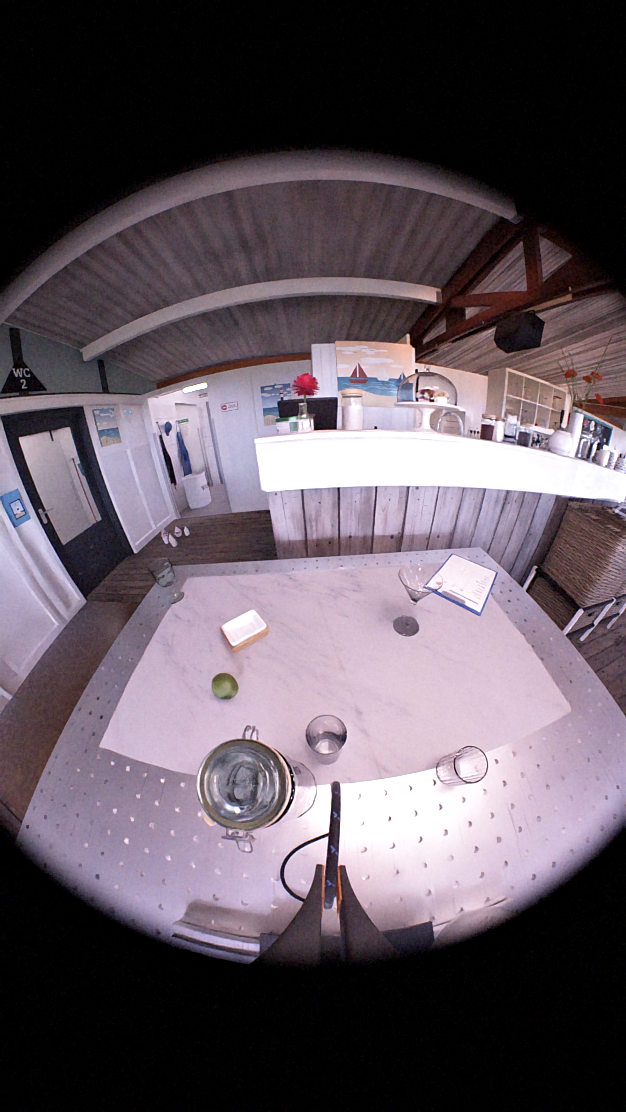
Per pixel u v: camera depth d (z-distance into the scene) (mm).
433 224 524
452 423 2659
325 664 551
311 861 192
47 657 753
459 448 867
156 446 2885
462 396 2498
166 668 537
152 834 197
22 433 996
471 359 2199
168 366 2385
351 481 973
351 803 278
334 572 882
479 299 878
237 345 2303
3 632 860
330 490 1042
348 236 758
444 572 821
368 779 312
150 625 681
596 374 547
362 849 209
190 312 1301
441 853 171
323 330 2137
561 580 981
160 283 950
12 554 987
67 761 264
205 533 2958
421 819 232
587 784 154
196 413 4325
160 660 558
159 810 241
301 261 1010
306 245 845
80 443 1688
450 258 793
